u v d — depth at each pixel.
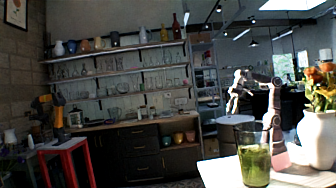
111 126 1.966
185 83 2.176
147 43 2.077
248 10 4.216
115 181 1.997
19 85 1.705
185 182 2.023
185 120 2.360
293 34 6.369
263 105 3.742
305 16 4.873
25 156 1.174
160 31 2.162
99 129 1.960
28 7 1.887
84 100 2.048
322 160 0.439
